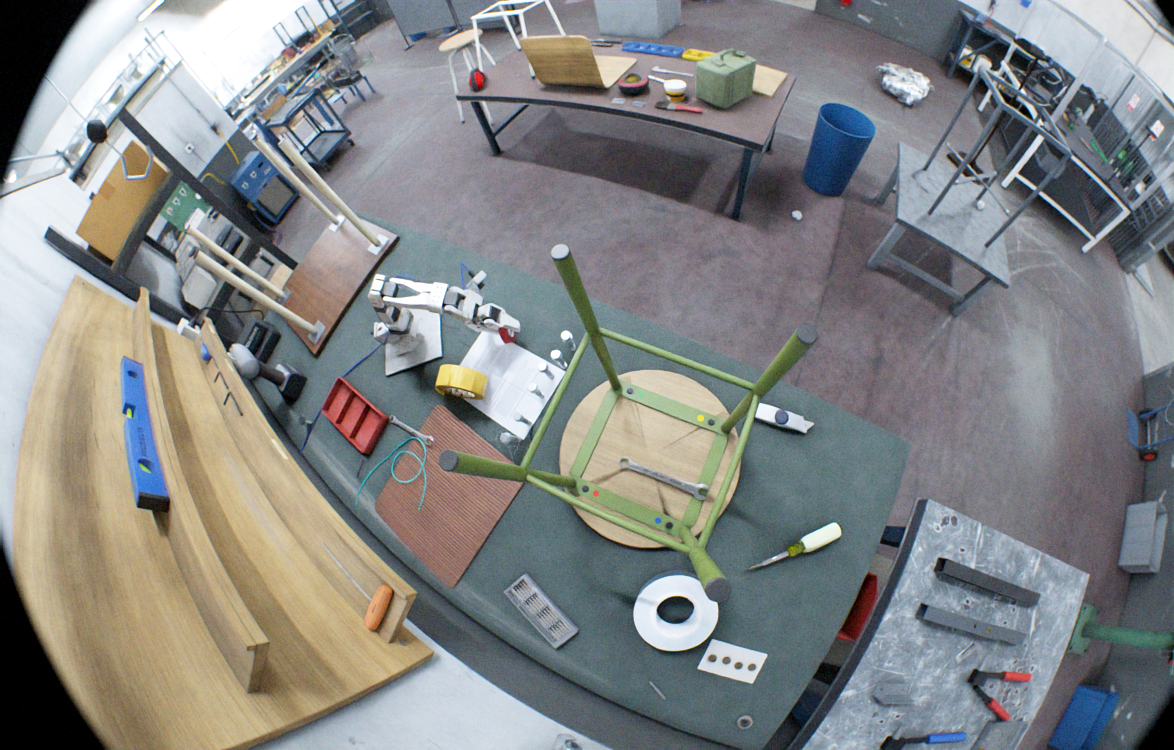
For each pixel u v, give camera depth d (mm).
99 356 248
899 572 534
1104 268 1495
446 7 3100
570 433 722
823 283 1731
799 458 671
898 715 401
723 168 2071
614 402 729
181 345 616
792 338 294
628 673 559
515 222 2081
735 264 1818
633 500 665
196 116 1478
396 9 3199
